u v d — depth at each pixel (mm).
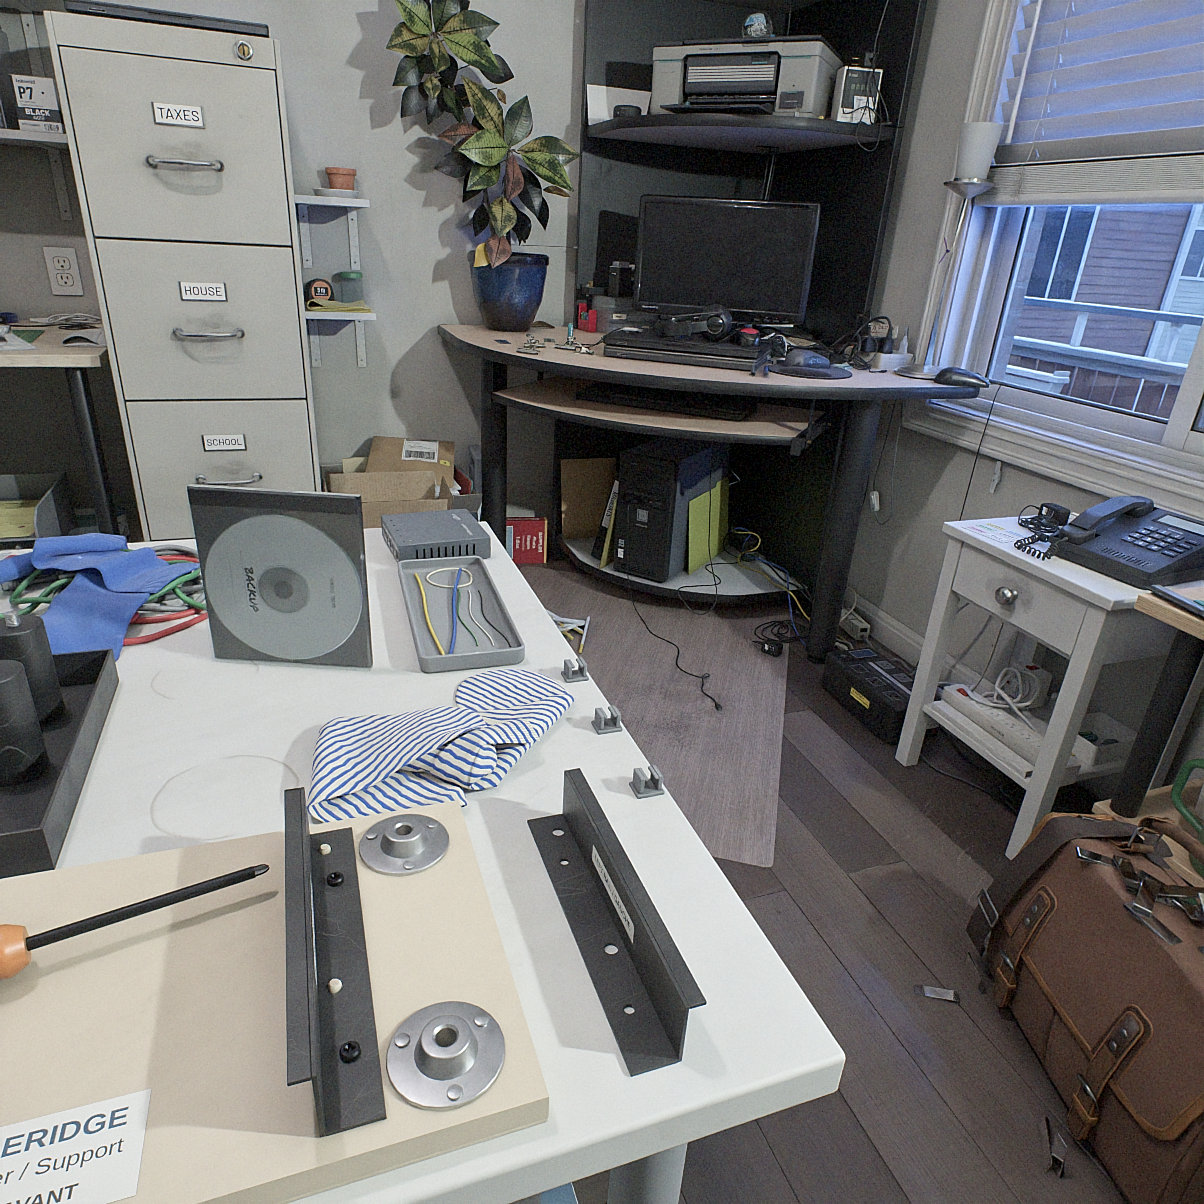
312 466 1848
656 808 507
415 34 1982
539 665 666
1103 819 1152
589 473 2648
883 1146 1023
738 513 2768
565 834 478
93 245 1546
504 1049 334
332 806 488
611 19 2215
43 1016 338
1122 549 1356
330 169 2147
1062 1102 1089
